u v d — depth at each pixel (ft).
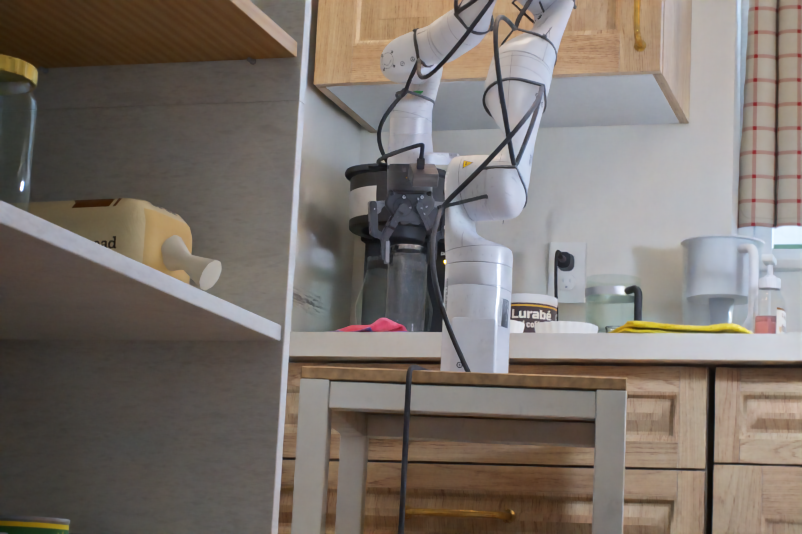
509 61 8.440
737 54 11.003
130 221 6.163
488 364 7.852
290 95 6.700
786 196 10.778
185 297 5.721
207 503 6.484
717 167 10.757
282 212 6.618
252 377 6.527
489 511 8.679
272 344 6.529
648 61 9.872
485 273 7.937
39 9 6.309
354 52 10.406
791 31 10.846
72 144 6.934
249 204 6.663
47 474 6.695
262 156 6.685
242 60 6.787
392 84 10.368
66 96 6.983
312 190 10.626
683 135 10.857
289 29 6.754
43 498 6.681
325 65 10.444
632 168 10.911
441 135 11.319
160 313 6.006
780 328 9.392
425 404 7.315
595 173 10.974
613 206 10.900
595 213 10.925
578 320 10.828
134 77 6.910
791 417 8.473
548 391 7.273
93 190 6.868
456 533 8.861
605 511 7.152
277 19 6.777
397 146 9.633
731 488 8.488
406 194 9.705
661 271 10.736
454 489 8.884
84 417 6.695
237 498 6.454
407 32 10.355
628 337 8.646
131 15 6.323
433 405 7.311
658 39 9.879
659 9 9.910
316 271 10.683
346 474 8.543
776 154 10.946
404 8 10.370
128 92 6.905
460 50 9.372
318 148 10.731
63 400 6.734
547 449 8.785
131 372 6.674
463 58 10.199
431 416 8.562
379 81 10.326
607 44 9.961
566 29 10.077
